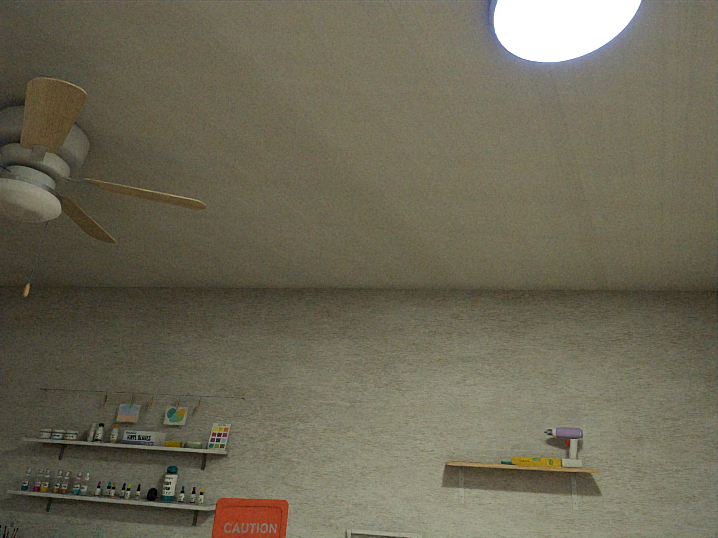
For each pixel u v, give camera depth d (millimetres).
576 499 2517
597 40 1206
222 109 1581
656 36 1225
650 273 2618
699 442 2537
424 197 2022
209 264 2858
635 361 2724
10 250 2829
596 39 1203
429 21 1226
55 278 3252
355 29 1261
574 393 2707
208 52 1360
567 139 1623
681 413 2598
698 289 2793
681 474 2496
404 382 2853
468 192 1966
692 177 1780
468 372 2825
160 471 2856
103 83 1497
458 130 1613
